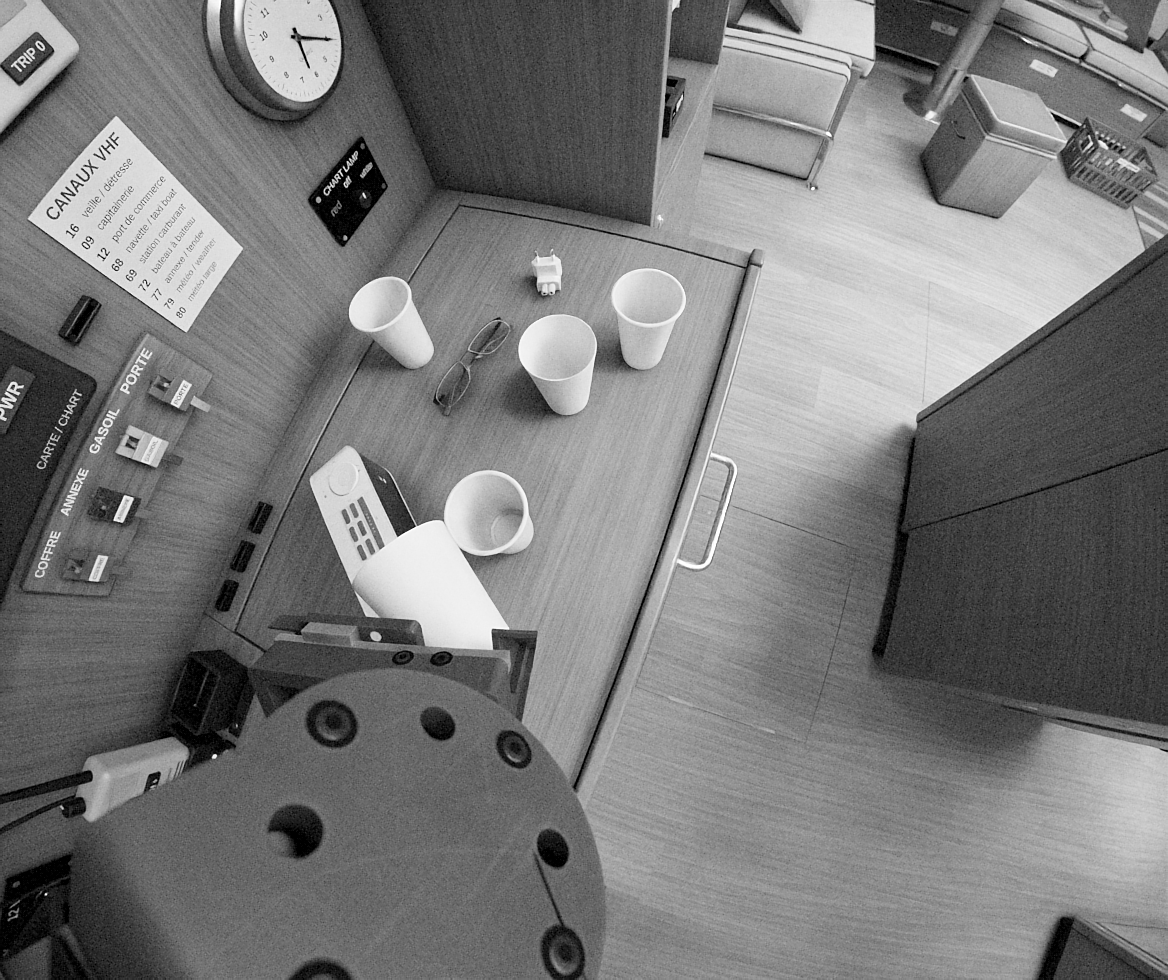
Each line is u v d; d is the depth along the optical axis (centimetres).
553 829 6.5
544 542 43.5
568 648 40.6
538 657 40.6
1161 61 134.9
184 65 23.1
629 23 30.8
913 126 164.9
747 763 104.8
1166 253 45.5
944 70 147.8
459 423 47.5
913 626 93.3
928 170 152.8
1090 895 81.4
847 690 107.5
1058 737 96.5
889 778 99.9
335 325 51.0
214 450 40.1
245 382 41.3
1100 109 146.9
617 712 37.7
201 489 39.8
